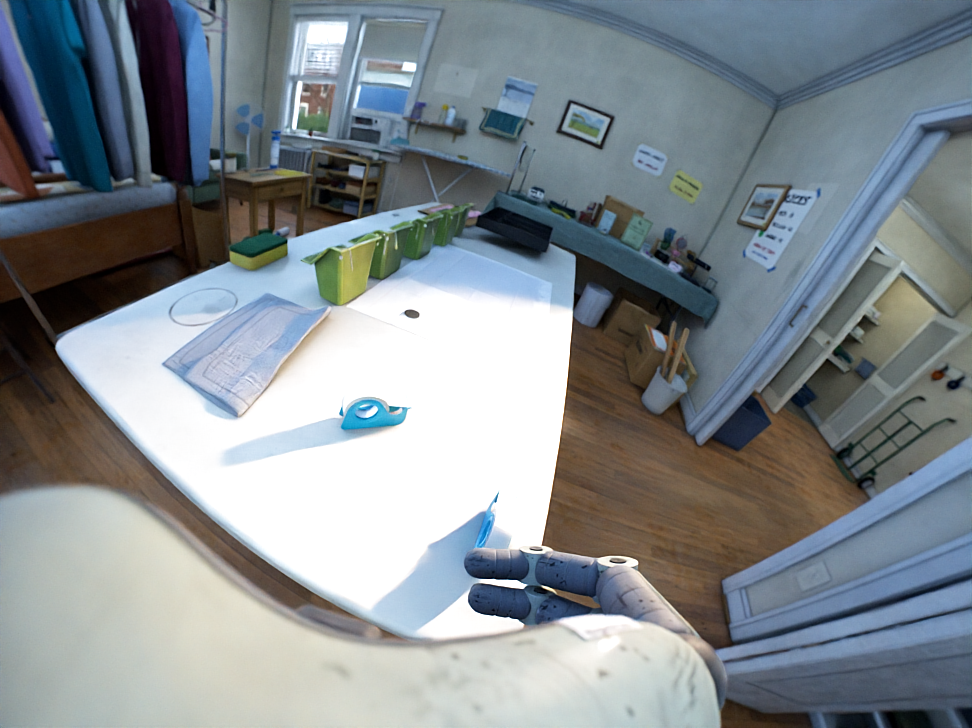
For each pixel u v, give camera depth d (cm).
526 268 79.2
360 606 16.6
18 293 61.4
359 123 255.0
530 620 10.0
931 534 37.7
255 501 19.2
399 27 198.4
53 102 43.2
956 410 140.2
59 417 61.0
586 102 202.8
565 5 157.4
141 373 22.1
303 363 31.7
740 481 154.2
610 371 204.9
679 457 155.6
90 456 59.3
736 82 152.1
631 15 143.3
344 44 209.6
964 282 139.8
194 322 30.0
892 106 66.3
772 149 153.2
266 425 24.5
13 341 55.9
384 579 18.6
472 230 94.3
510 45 189.3
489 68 205.3
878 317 239.0
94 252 85.0
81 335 21.4
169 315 29.1
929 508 40.2
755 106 156.8
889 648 25.8
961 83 41.7
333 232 63.2
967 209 98.9
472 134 244.4
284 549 17.5
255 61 219.3
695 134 188.0
